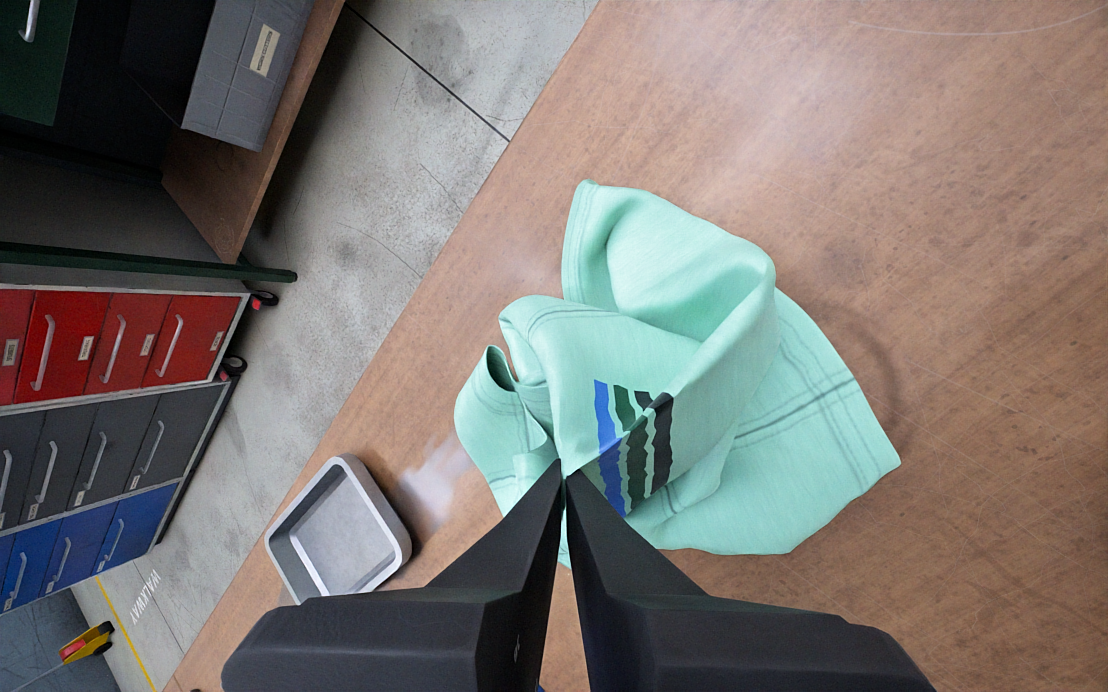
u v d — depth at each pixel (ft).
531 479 0.419
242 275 4.815
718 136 0.621
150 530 7.132
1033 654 0.528
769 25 0.581
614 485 0.534
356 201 4.858
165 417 5.579
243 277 4.843
